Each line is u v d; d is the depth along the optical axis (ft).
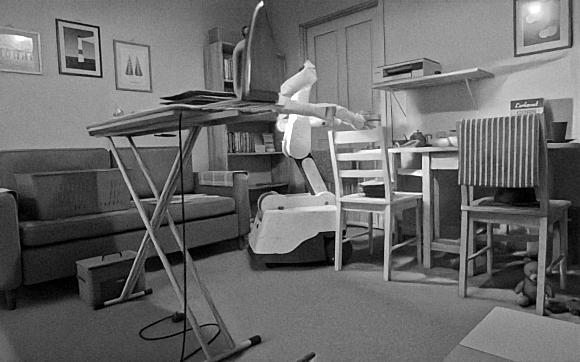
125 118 4.559
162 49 10.885
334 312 5.818
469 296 6.197
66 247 6.794
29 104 8.611
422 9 9.946
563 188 8.140
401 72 9.806
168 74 11.041
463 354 4.436
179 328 5.458
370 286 6.866
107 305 6.350
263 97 3.694
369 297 6.353
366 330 5.187
